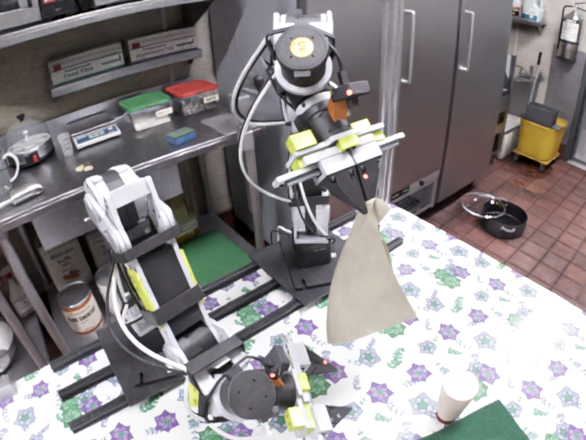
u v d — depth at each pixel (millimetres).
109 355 741
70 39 1406
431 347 771
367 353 770
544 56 2989
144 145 1386
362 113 1620
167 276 496
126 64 1545
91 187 481
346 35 1379
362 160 500
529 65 3150
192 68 1845
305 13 1238
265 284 920
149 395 667
